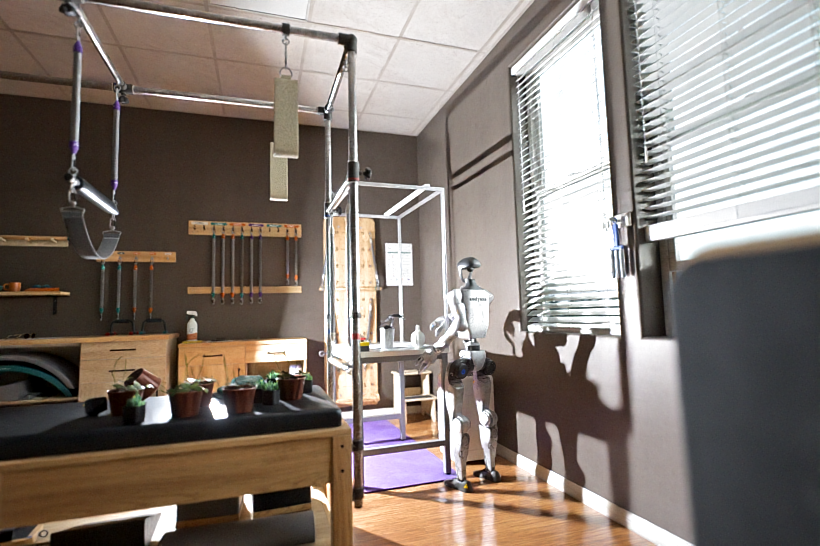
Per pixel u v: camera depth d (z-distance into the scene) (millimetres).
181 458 1493
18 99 3828
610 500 2204
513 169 3071
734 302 500
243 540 1642
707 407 533
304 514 1758
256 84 3764
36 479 1369
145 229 4034
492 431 2739
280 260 4369
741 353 494
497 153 3262
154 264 4030
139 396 1573
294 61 3442
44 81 2067
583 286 2531
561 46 2840
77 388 3524
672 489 1875
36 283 3748
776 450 463
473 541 2003
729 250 535
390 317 2963
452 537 2044
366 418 3512
